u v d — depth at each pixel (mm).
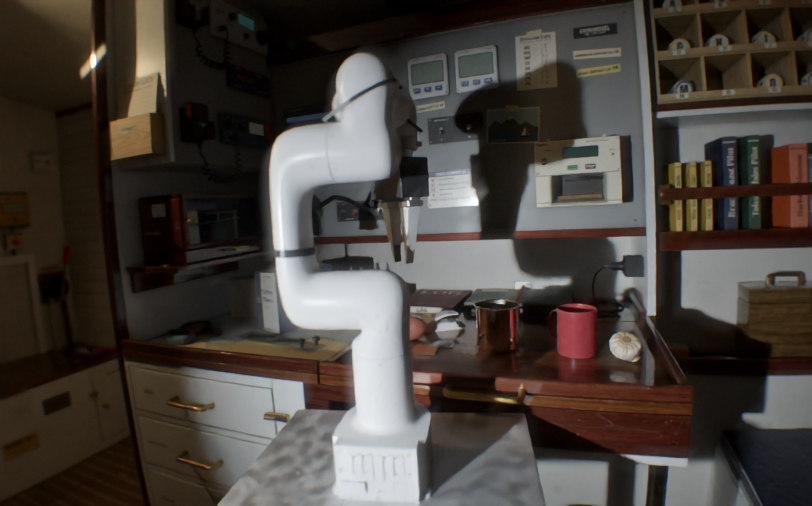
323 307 567
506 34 1178
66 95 2109
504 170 1215
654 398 674
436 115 1269
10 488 1587
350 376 871
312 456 648
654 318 1093
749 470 927
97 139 1081
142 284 1183
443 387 802
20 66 1747
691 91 1074
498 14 1161
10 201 2043
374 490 537
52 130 2312
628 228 1109
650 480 717
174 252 1139
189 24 1116
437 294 1499
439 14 1218
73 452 1896
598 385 706
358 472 537
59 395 1864
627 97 1087
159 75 1061
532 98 1171
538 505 506
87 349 2119
